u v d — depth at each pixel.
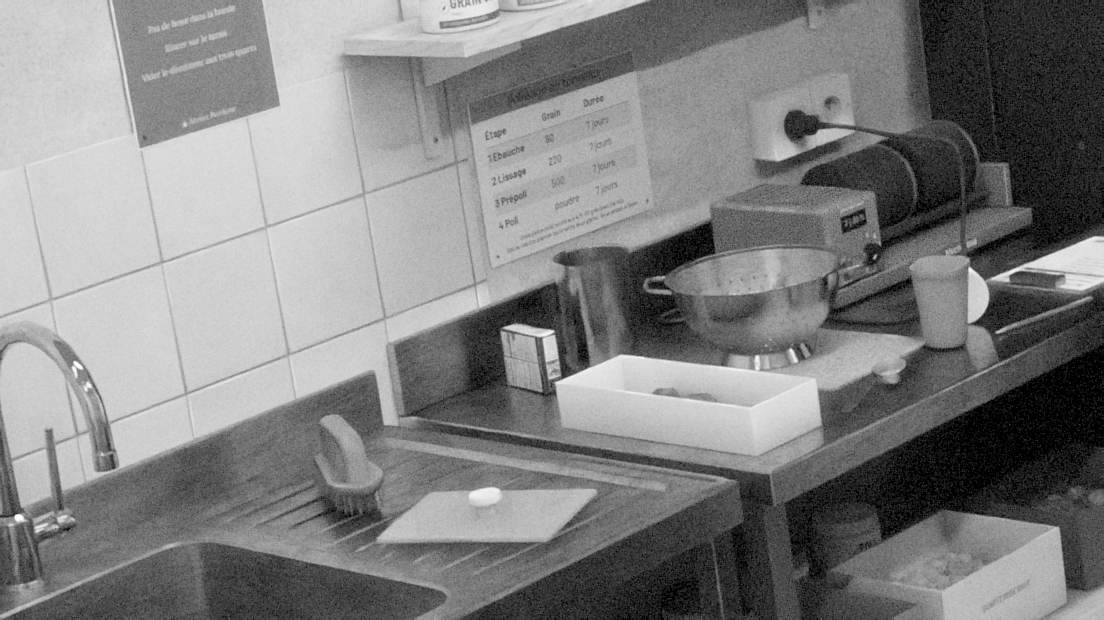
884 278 3.759
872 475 4.219
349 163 3.472
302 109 3.416
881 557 3.703
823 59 4.072
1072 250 3.820
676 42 3.860
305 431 3.440
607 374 3.444
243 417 3.389
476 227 3.626
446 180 3.584
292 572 3.107
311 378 3.456
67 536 3.152
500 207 3.650
